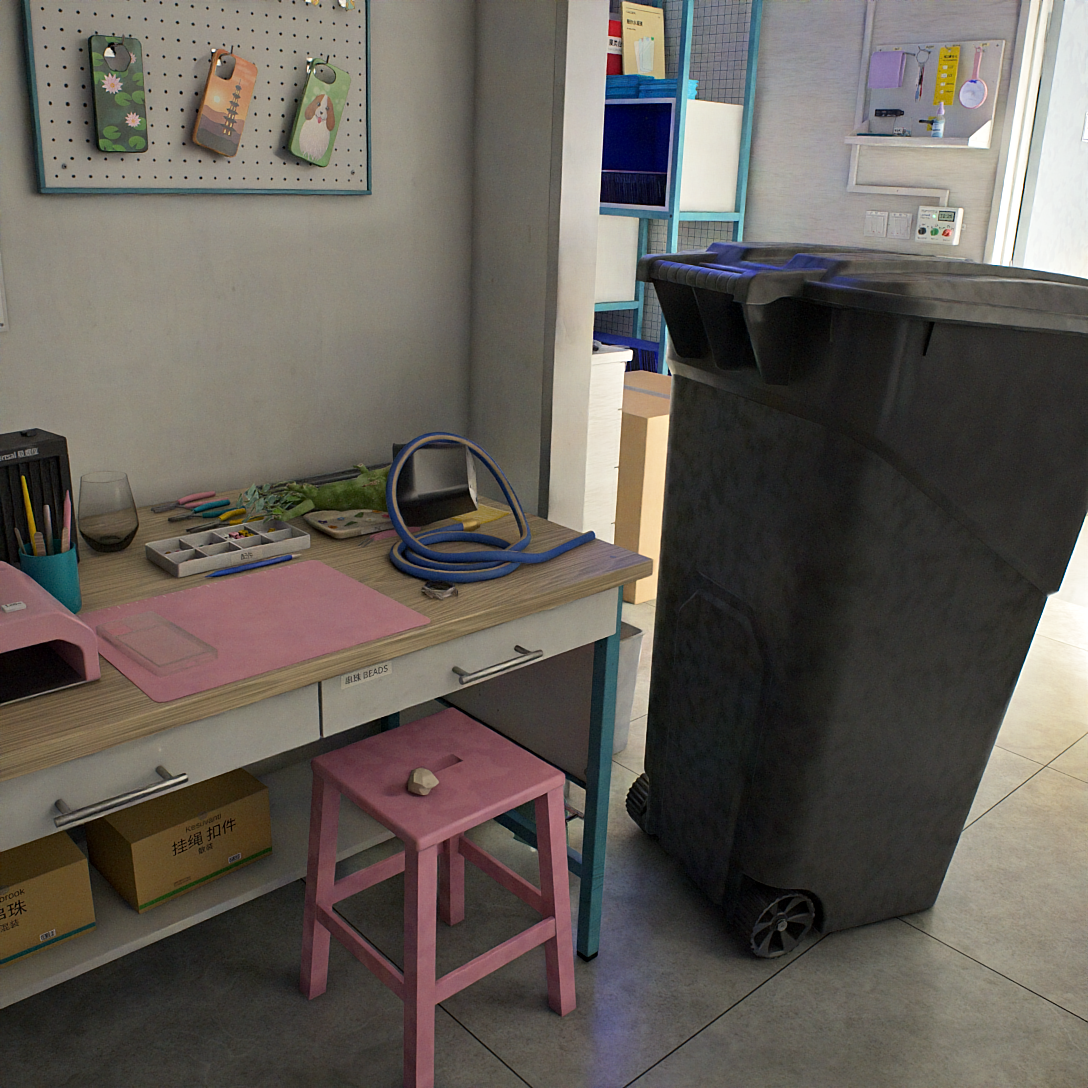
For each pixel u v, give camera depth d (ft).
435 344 6.966
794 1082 5.402
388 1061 5.446
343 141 6.062
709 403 6.145
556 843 5.455
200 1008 5.734
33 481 4.722
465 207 6.833
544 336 6.613
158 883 5.448
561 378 6.670
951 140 11.190
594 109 6.262
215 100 5.411
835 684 5.597
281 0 5.592
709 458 6.189
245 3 5.469
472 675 4.651
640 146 14.366
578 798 7.848
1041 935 6.535
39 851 5.178
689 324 6.015
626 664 8.182
